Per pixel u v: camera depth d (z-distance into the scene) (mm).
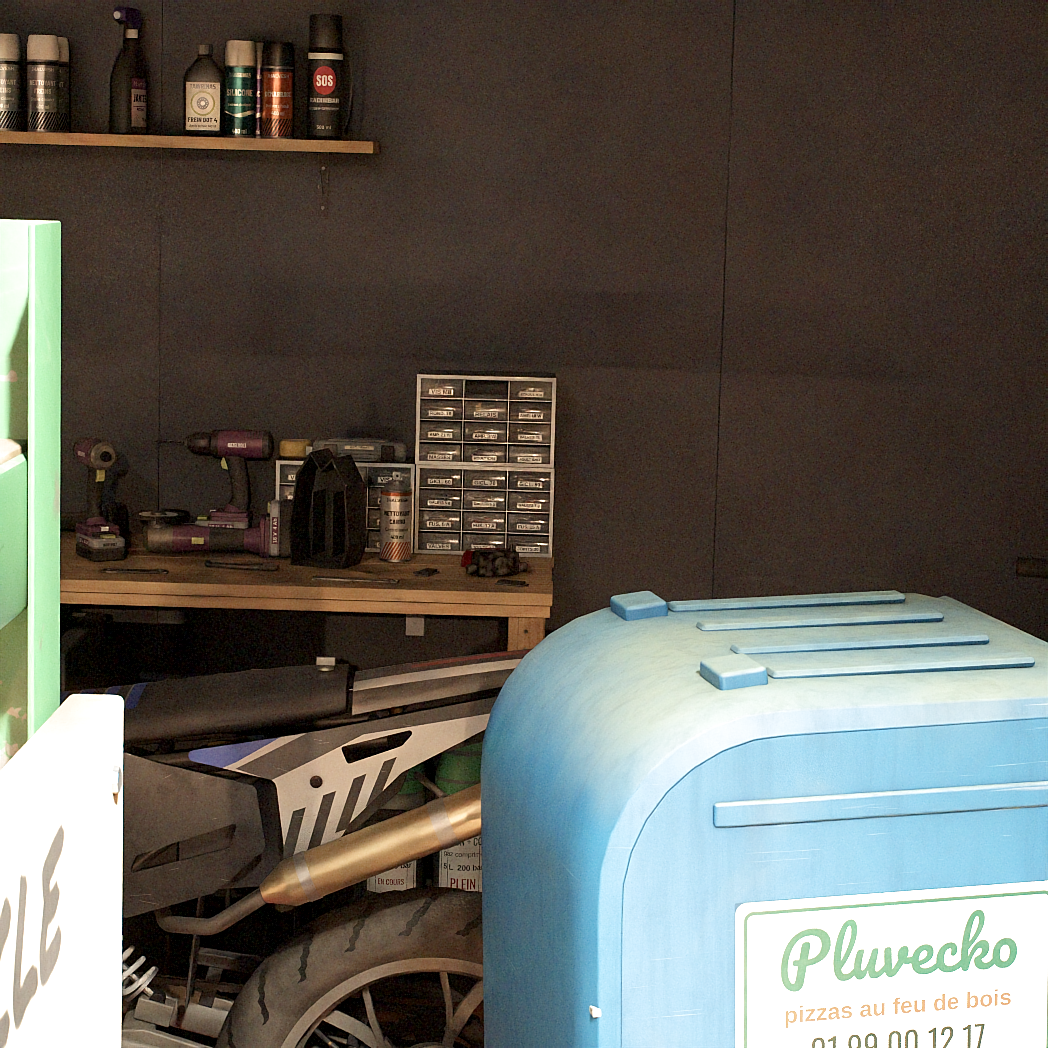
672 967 2265
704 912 2264
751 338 5685
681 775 2243
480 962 3515
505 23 5599
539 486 5534
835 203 5642
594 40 5601
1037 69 5597
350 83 5620
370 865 3343
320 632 5787
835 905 2288
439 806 3346
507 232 5660
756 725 2254
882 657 2425
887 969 2307
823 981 2296
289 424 5724
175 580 5123
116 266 5681
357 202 5655
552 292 5677
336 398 5715
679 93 5614
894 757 2280
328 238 5667
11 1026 577
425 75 5616
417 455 5527
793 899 2279
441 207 5654
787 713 2261
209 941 5888
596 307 5680
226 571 5250
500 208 5653
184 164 5649
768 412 5707
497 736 2647
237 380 5712
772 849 2269
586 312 5682
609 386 5703
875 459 5718
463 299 5681
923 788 2290
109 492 5750
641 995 2263
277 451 5733
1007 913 2324
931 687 2310
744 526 5742
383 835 3343
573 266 5668
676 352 5691
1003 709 2300
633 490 5734
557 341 5691
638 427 5715
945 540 5740
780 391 5700
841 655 2433
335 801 3406
